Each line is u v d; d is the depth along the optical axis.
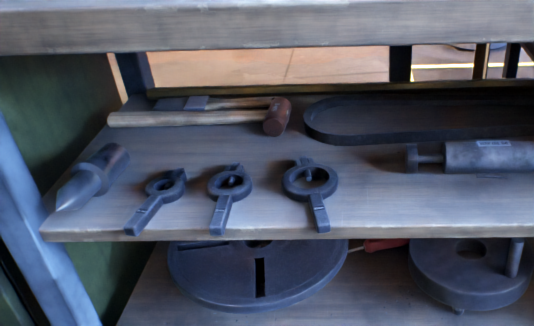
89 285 0.825
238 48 0.431
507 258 0.798
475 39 0.421
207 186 0.617
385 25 0.416
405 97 0.802
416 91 0.851
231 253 0.815
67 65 0.772
